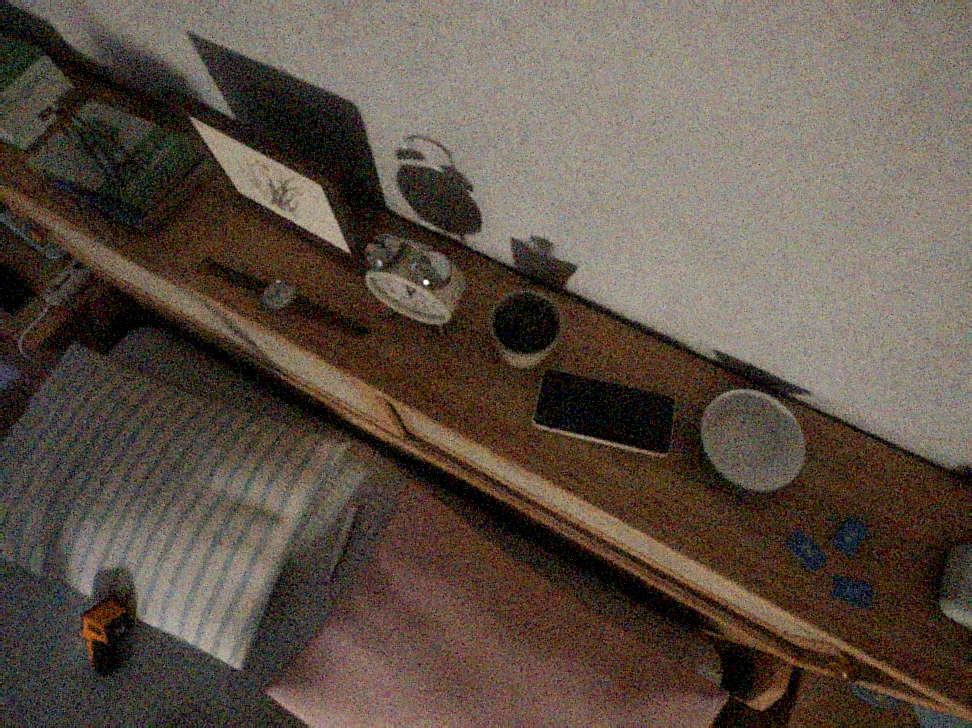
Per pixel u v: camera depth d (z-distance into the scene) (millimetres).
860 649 472
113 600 879
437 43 401
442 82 432
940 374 431
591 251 526
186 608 861
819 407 558
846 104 294
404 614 841
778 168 347
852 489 527
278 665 915
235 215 658
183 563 867
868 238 358
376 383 570
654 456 540
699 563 500
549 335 537
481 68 400
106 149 650
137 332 1176
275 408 1109
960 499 524
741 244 420
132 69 687
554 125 412
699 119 346
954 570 481
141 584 863
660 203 426
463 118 456
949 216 318
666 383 571
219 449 944
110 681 904
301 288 617
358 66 466
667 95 343
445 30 387
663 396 556
